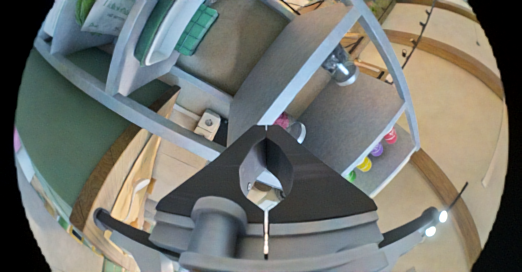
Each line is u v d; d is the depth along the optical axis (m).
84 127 0.175
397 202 1.158
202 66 0.575
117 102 0.211
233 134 0.392
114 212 0.216
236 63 0.593
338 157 0.467
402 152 0.513
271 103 0.279
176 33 0.287
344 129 0.491
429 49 1.029
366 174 0.644
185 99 0.641
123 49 0.164
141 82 0.319
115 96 0.210
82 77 0.152
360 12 0.182
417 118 1.248
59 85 0.125
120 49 0.161
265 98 0.316
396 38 1.607
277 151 0.089
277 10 0.450
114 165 0.191
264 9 0.475
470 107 0.474
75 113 0.164
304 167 0.068
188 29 0.336
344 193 0.052
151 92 0.430
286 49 0.357
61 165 0.094
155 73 0.385
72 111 0.157
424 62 1.190
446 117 0.846
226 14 0.468
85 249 0.623
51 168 0.068
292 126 0.468
